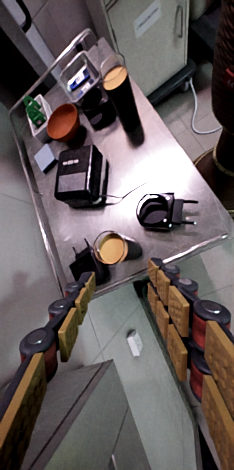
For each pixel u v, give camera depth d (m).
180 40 0.968
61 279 0.538
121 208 0.417
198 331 0.067
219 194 0.831
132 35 0.861
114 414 0.218
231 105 0.362
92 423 0.185
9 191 0.523
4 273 0.381
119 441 0.205
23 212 0.533
